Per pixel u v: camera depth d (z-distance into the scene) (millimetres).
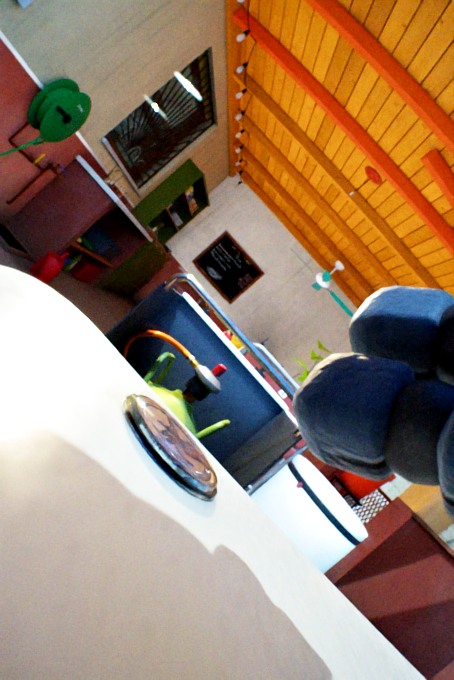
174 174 5161
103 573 73
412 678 191
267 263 6865
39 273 3135
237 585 116
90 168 3431
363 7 2229
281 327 6886
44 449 88
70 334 160
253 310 6884
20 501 70
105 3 2315
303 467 1408
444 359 67
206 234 6865
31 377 107
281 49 3165
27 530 66
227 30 3387
